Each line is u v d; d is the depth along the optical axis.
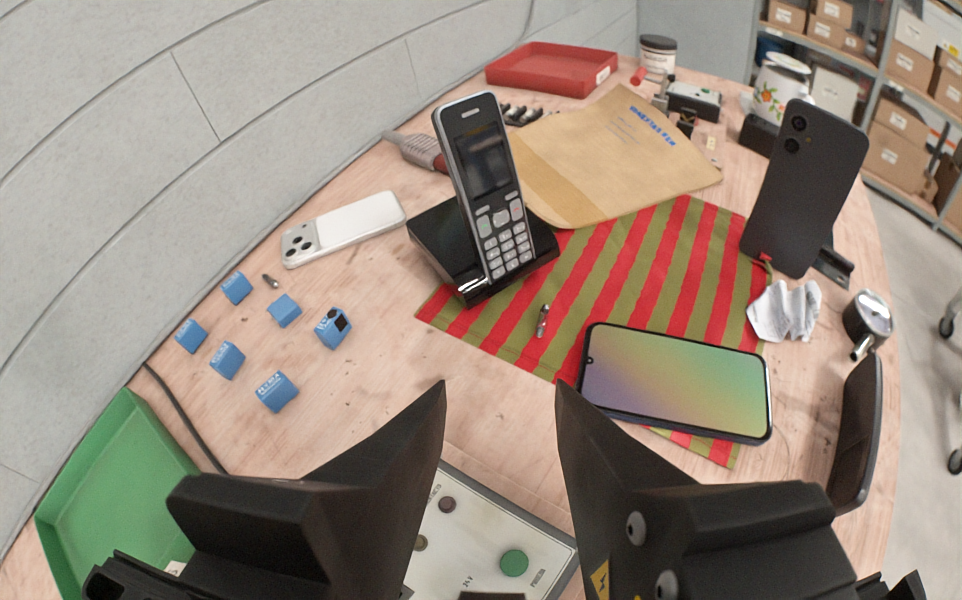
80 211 0.300
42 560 0.283
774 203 0.244
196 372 0.383
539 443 0.264
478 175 0.267
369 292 0.387
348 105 0.510
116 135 0.298
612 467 0.070
